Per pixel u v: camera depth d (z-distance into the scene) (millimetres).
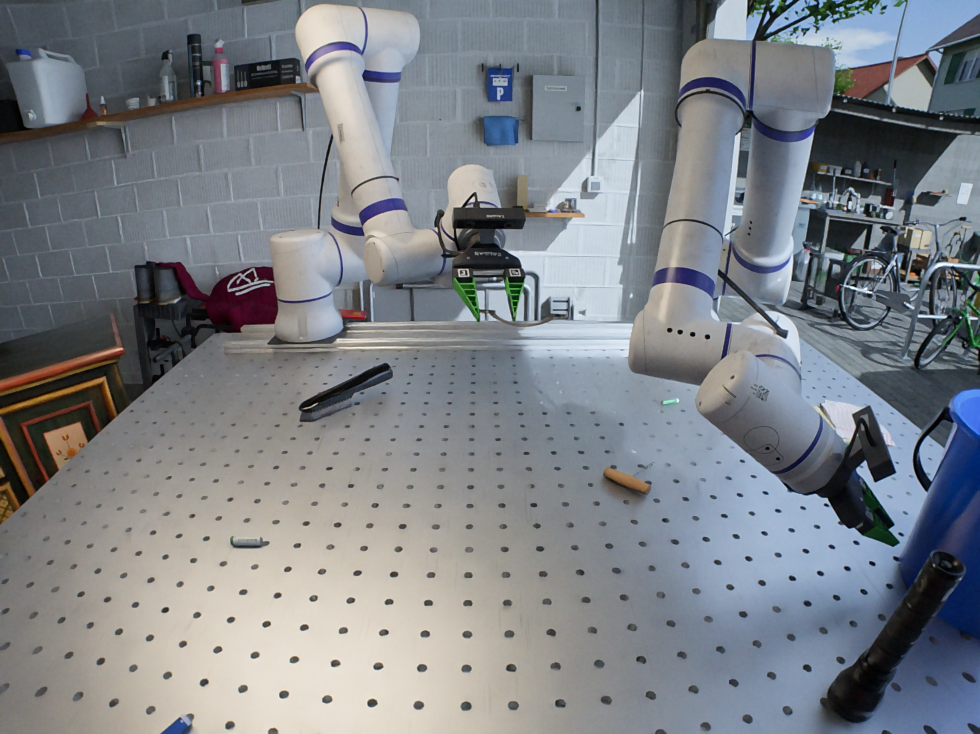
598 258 2544
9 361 1217
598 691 504
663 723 459
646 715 471
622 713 476
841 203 5485
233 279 2400
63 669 472
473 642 572
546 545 725
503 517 783
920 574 364
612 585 650
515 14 2049
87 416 1323
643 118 2245
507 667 545
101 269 2528
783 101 776
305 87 1977
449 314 2616
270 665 526
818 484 562
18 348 1315
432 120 2260
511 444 974
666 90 2186
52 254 2474
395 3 2020
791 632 547
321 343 1370
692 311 705
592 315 2671
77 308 2624
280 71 1960
